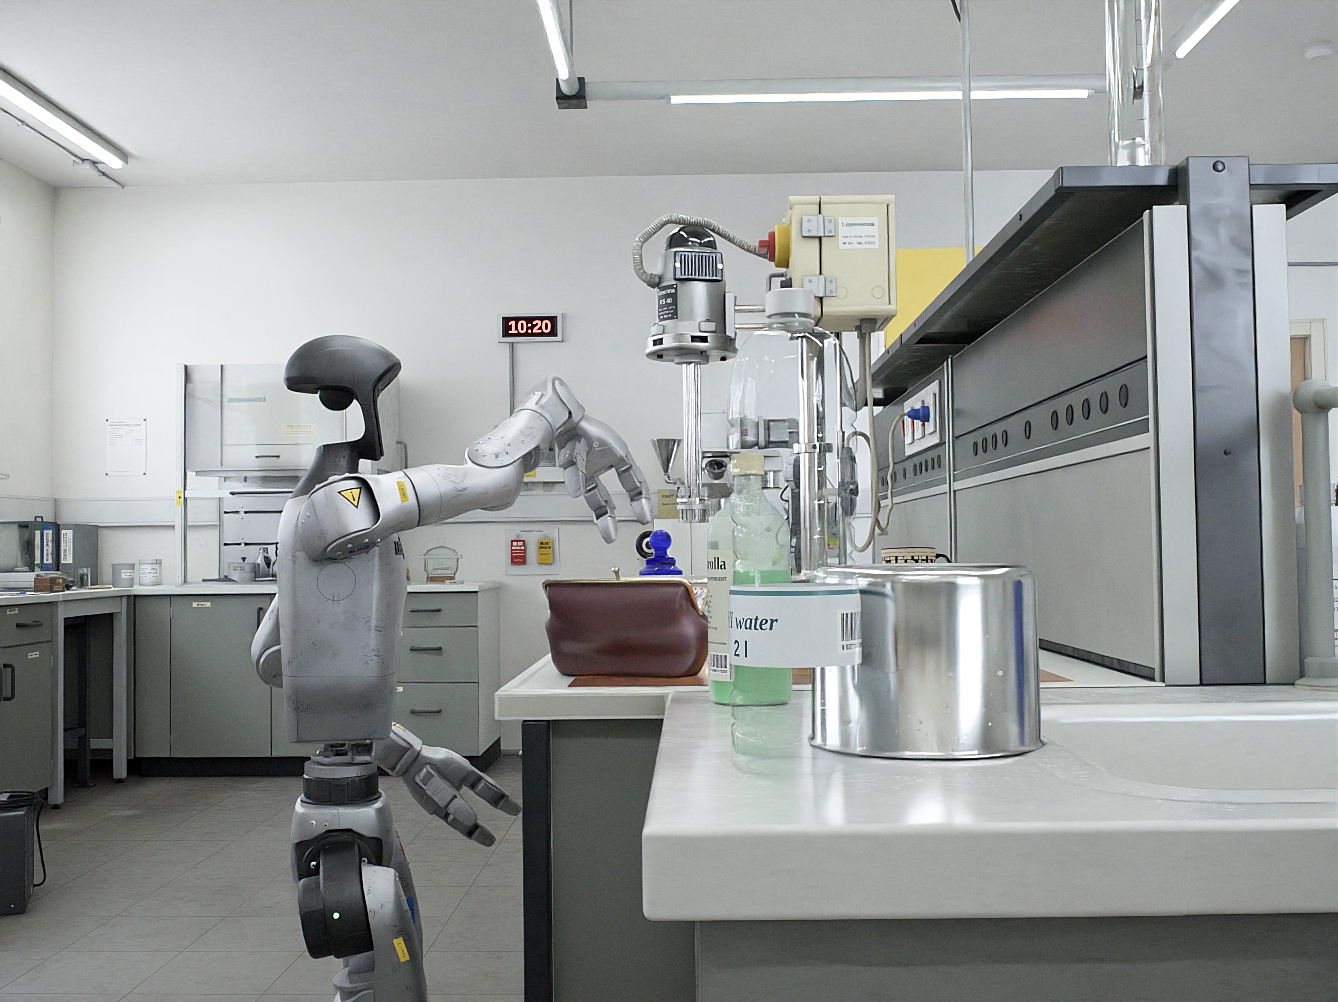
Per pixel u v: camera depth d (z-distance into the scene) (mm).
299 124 5882
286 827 4951
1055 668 1648
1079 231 1747
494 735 6464
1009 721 973
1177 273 1445
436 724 6015
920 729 961
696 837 738
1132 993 760
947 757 954
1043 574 1956
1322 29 4896
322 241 6794
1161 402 1441
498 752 6586
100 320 6801
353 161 6456
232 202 6811
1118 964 761
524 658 6695
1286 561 1432
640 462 6721
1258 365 1440
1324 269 6689
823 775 900
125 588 6020
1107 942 761
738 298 6742
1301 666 1473
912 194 6744
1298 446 6714
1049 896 733
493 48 5021
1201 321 1442
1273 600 1430
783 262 2089
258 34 4847
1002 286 2117
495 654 6531
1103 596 1667
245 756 6025
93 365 6794
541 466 6635
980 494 2383
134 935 3555
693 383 2198
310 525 1416
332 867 1423
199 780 5992
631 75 5330
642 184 6773
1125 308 1558
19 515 6358
